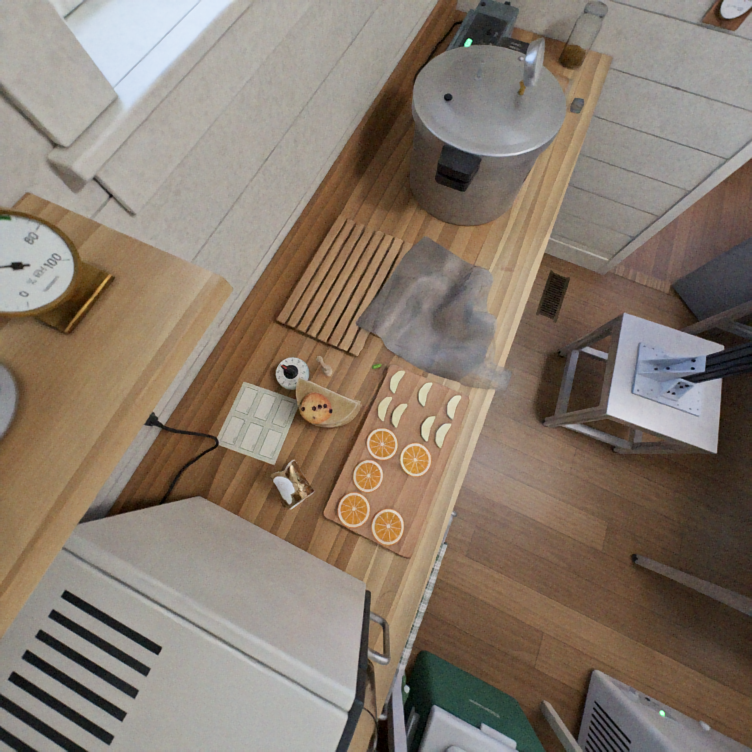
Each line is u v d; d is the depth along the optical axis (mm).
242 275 627
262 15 421
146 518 453
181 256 474
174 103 363
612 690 1164
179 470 652
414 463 644
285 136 579
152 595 336
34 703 308
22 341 246
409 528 613
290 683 316
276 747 301
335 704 313
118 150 330
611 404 1138
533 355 1689
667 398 1136
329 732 304
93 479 225
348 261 778
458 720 993
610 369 1201
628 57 1026
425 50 992
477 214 794
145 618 329
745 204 1998
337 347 734
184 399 605
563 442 1560
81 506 225
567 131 939
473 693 1167
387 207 850
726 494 1501
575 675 1293
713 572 1407
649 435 1576
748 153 1099
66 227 276
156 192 399
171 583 348
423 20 927
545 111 643
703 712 1265
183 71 339
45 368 240
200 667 317
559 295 1789
